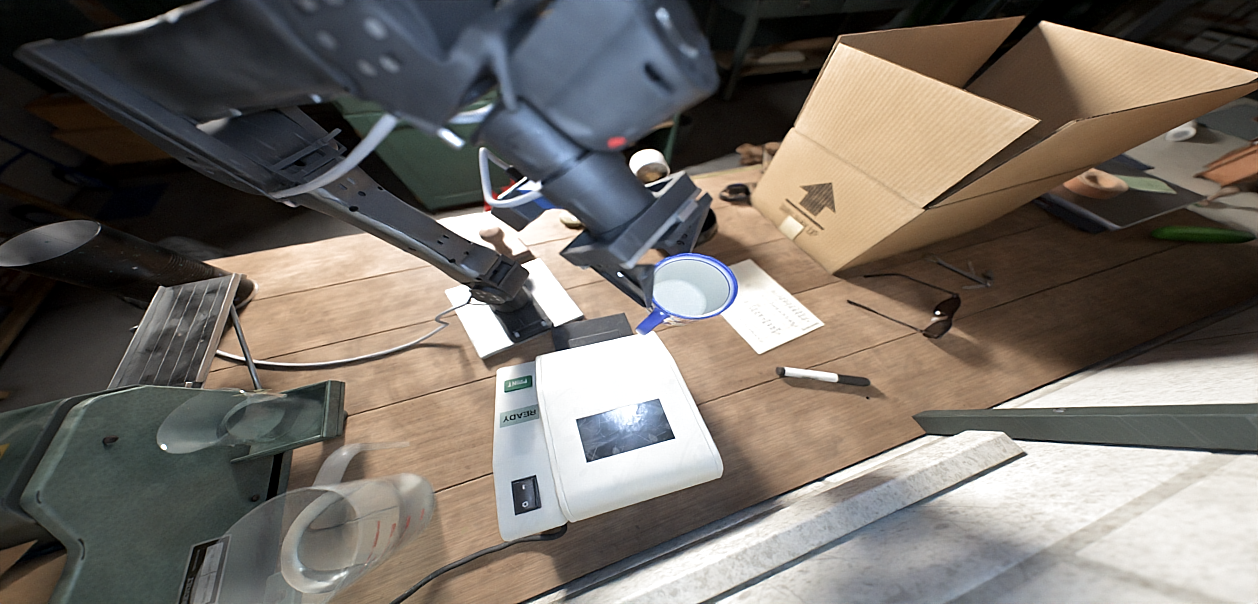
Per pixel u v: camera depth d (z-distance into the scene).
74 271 0.386
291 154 0.262
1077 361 0.515
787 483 0.404
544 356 0.386
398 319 0.536
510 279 0.421
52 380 1.259
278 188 0.280
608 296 0.573
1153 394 0.351
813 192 0.569
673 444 0.303
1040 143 0.314
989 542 0.215
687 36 0.125
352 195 0.295
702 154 2.348
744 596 0.240
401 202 0.329
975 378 0.494
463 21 0.131
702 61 0.131
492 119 0.156
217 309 0.419
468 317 0.525
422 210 1.912
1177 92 0.433
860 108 0.435
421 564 0.350
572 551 0.360
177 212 1.857
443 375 0.479
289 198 0.287
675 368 0.349
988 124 0.329
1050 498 0.239
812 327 0.541
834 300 0.578
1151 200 0.701
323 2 0.110
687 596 0.243
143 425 0.294
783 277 0.608
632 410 0.321
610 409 0.321
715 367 0.496
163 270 0.447
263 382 0.467
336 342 0.509
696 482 0.308
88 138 1.840
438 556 0.355
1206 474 0.215
